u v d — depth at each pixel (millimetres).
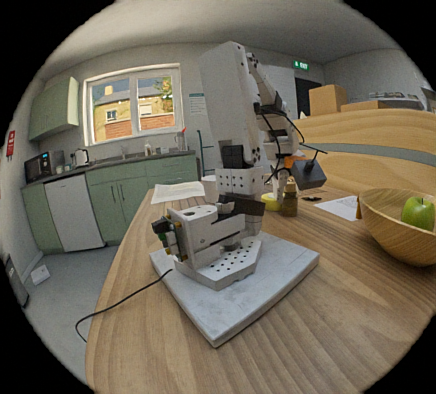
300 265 196
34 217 1267
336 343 107
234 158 202
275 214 400
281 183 336
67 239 1478
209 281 171
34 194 1220
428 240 111
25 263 1006
